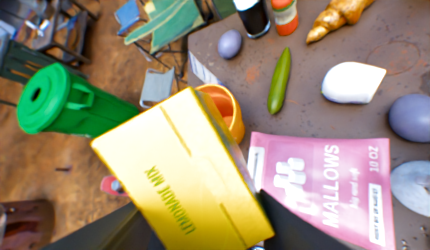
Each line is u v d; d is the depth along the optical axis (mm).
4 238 1967
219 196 80
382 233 289
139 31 1455
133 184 78
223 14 696
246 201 81
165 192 79
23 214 2148
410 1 385
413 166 308
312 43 445
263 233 84
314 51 438
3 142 3413
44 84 1568
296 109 420
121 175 78
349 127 369
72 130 1692
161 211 81
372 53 387
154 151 76
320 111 398
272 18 511
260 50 503
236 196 81
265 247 100
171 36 1687
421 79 346
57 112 1491
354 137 362
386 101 357
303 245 68
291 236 76
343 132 371
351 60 400
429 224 300
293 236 74
